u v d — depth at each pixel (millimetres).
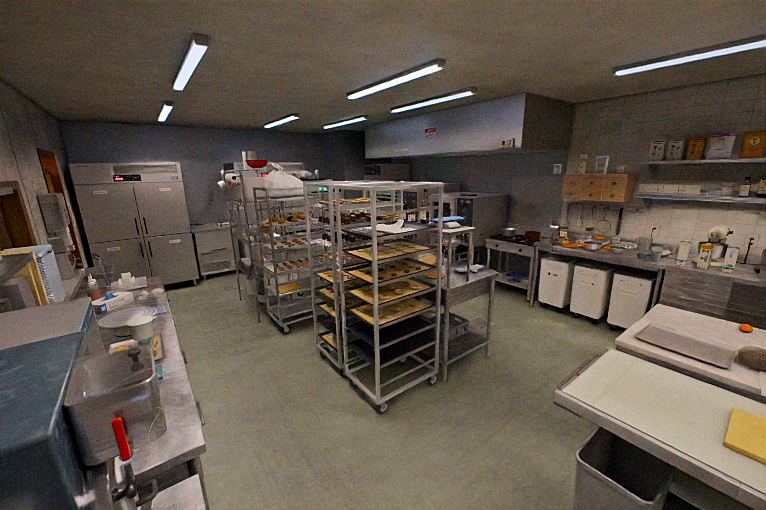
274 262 3330
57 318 1027
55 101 3331
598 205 3949
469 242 2573
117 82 2682
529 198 4631
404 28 1752
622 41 1997
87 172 4139
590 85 3089
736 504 1461
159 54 2067
